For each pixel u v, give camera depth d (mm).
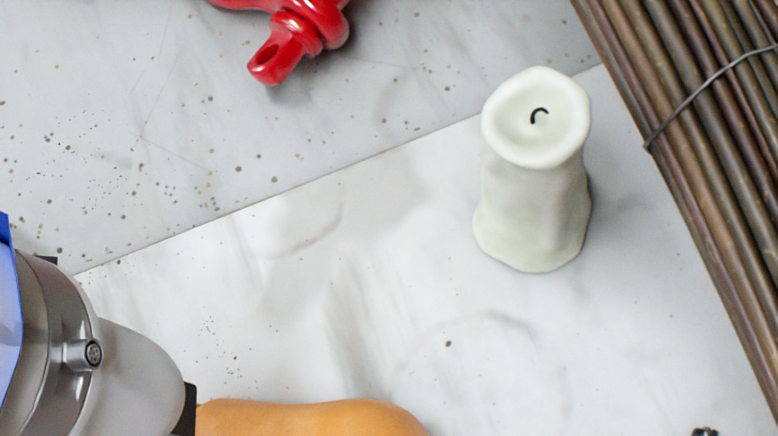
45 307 343
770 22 461
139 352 377
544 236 515
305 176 607
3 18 706
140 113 652
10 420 331
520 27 597
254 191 613
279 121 623
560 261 536
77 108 666
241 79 639
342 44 608
